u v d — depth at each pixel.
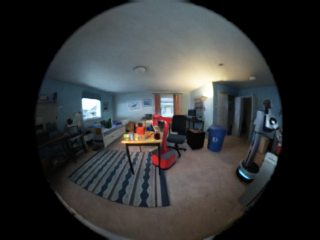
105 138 2.181
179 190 0.824
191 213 0.424
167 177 1.122
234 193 0.420
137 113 4.367
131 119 4.416
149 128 1.617
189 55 1.077
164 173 1.225
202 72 1.693
